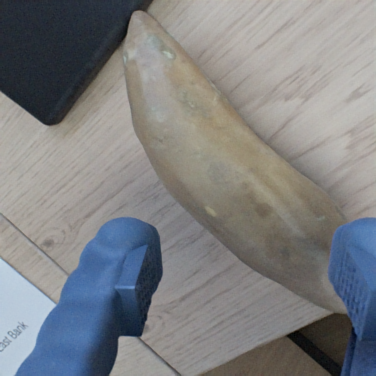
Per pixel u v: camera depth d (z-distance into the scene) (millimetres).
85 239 346
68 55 282
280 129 260
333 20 232
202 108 225
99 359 129
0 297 405
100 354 129
